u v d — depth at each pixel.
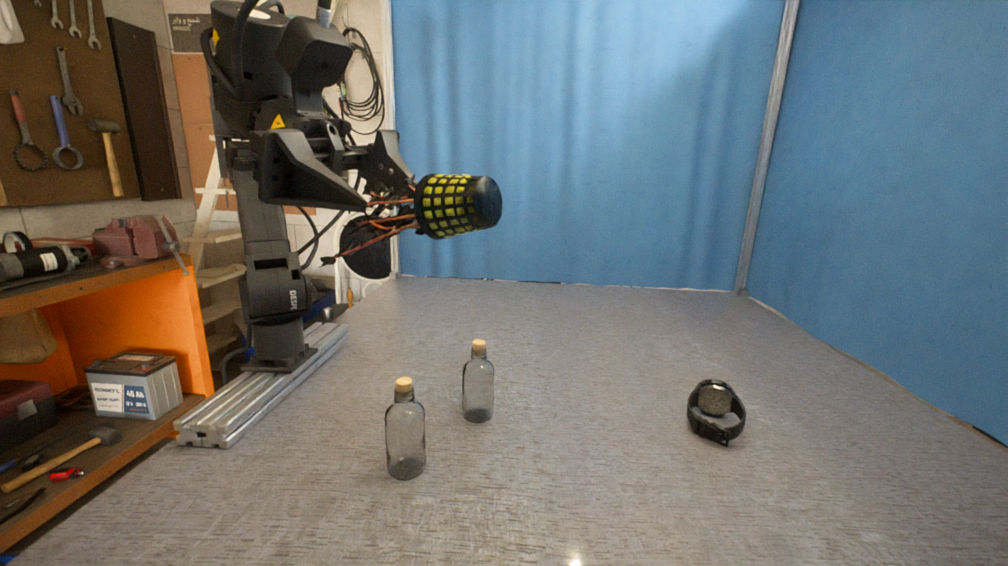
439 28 0.987
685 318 0.879
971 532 0.363
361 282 2.277
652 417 0.518
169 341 1.606
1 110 1.394
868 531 0.361
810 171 0.854
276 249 0.538
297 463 0.419
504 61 0.993
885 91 0.669
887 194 0.657
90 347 1.642
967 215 0.538
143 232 1.308
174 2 1.987
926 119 0.598
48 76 1.520
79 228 1.681
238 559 0.316
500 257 1.118
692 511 0.376
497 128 1.034
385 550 0.328
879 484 0.417
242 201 0.566
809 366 0.674
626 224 1.075
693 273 1.100
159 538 0.331
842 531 0.360
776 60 0.940
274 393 0.517
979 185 0.525
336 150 0.359
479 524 0.355
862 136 0.713
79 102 1.611
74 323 1.620
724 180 1.034
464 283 1.087
